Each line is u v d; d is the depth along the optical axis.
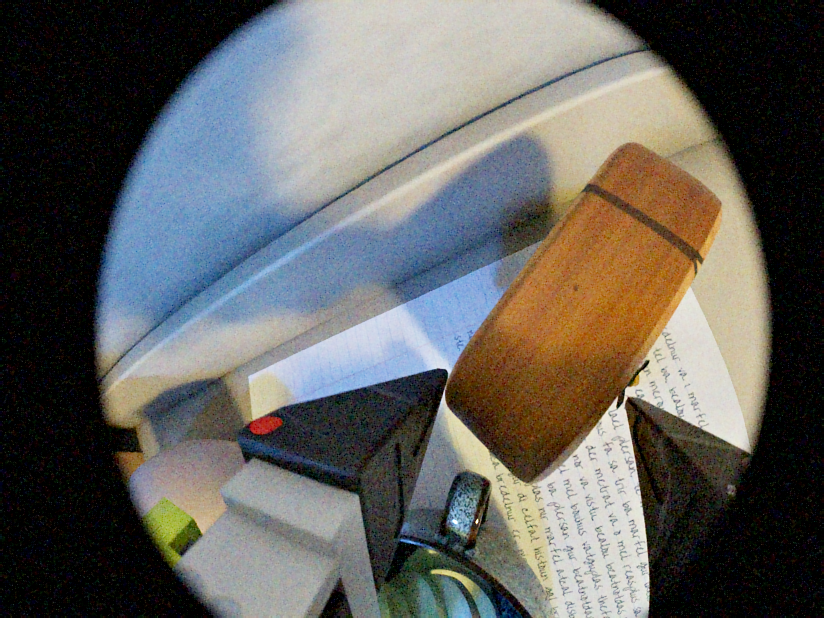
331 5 0.075
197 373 0.214
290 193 0.133
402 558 0.153
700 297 0.141
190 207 0.118
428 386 0.084
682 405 0.134
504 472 0.155
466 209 0.152
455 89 0.114
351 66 0.095
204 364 0.205
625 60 0.107
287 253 0.142
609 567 0.130
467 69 0.108
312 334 0.214
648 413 0.074
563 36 0.103
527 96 0.118
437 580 0.124
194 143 0.096
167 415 0.253
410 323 0.190
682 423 0.067
